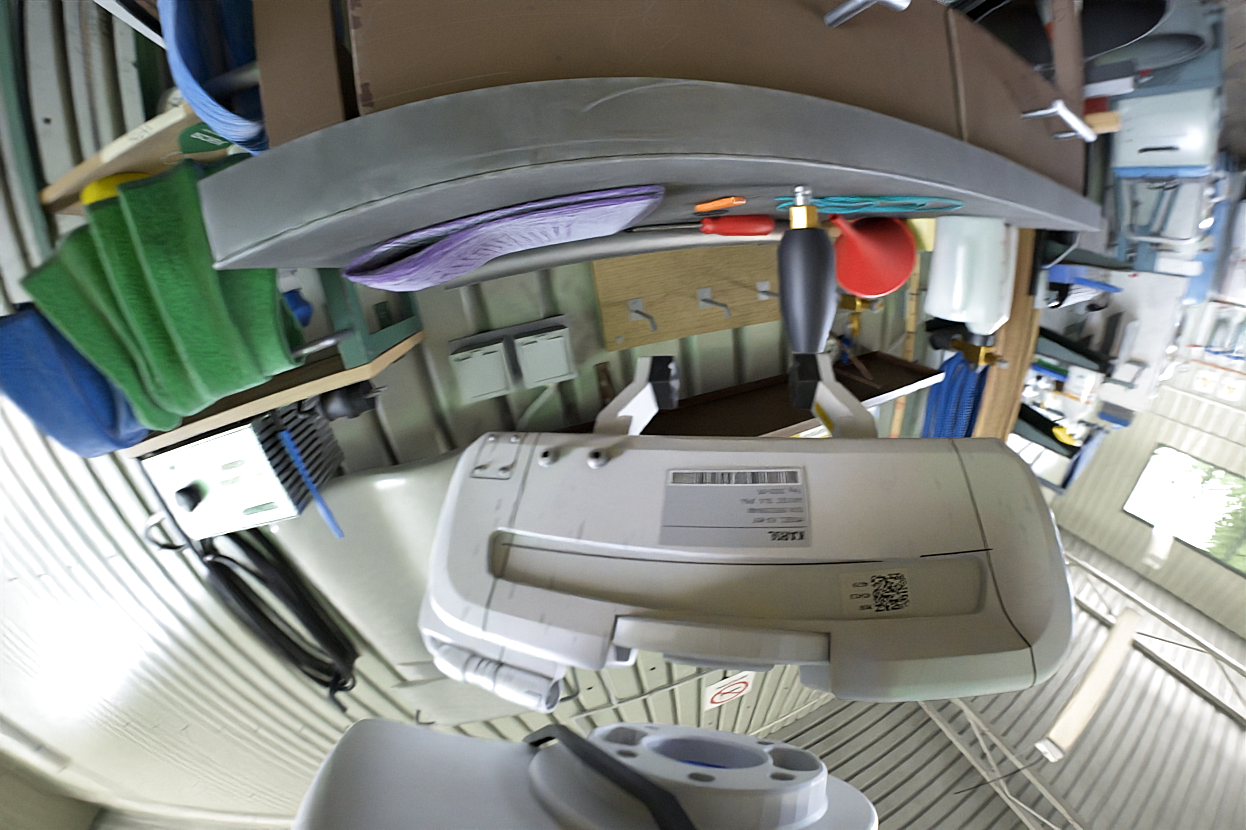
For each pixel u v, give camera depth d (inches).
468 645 3.92
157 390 7.27
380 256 6.97
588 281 22.24
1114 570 72.88
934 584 2.70
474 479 4.84
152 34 6.64
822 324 8.50
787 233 8.07
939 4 5.16
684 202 10.21
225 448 11.34
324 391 11.87
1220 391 39.46
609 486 4.28
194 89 2.92
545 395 23.21
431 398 22.65
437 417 23.20
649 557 3.74
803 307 8.37
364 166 3.91
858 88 5.88
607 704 43.01
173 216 5.79
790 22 4.99
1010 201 7.44
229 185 3.27
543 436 5.04
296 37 3.28
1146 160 16.38
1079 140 8.74
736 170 6.07
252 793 37.24
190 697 24.77
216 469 11.45
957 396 31.44
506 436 5.20
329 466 17.22
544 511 4.29
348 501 19.11
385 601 22.06
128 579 18.04
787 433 20.85
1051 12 7.16
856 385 25.93
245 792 37.09
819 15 4.99
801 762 2.68
